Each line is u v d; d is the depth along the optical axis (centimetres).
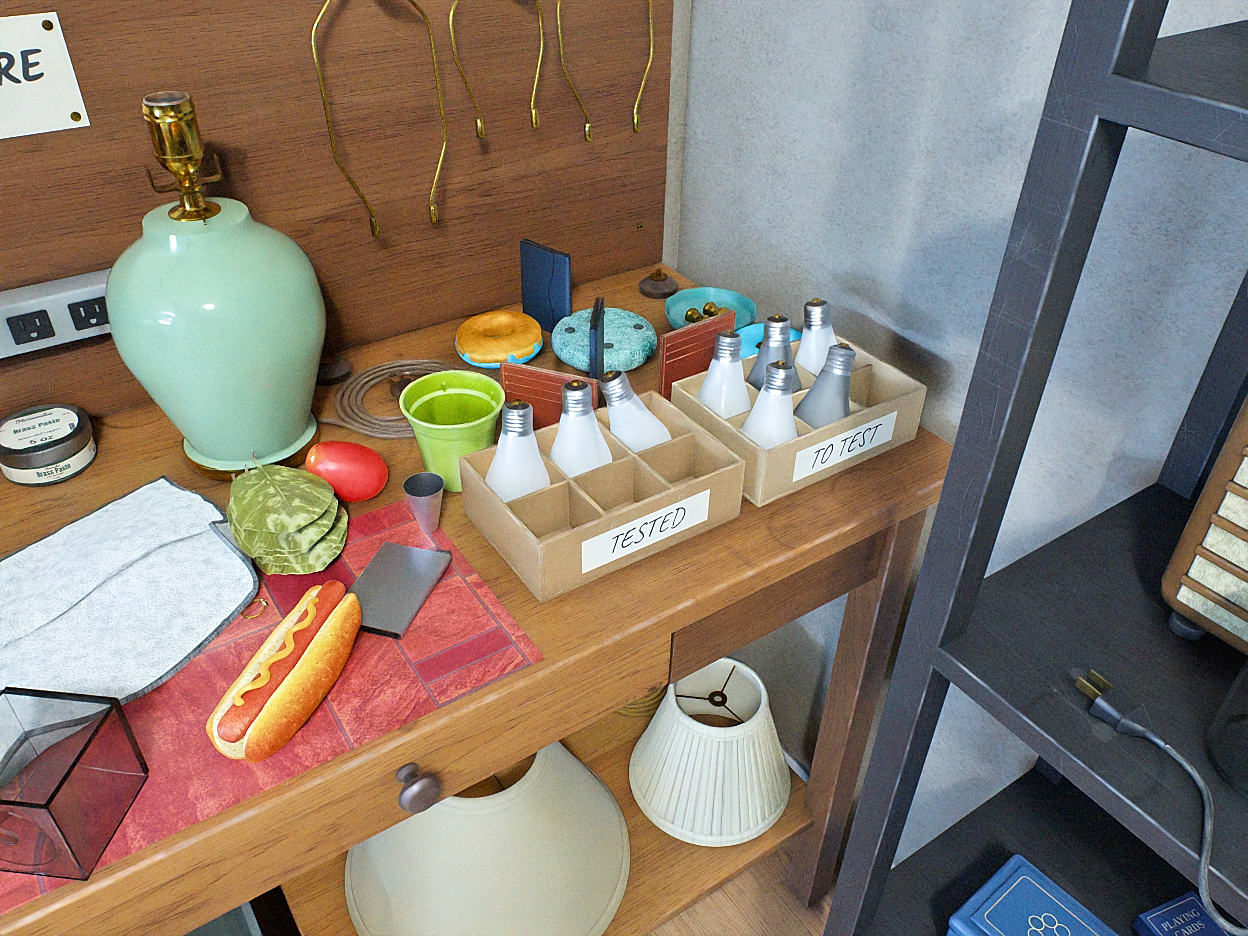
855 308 110.6
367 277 109.1
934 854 95.9
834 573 99.8
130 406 101.5
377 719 70.2
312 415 98.4
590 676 84.9
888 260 104.2
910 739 72.1
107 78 85.5
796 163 111.0
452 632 77.1
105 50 84.4
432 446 88.0
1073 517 95.1
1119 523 77.1
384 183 104.7
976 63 87.9
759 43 109.7
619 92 115.2
